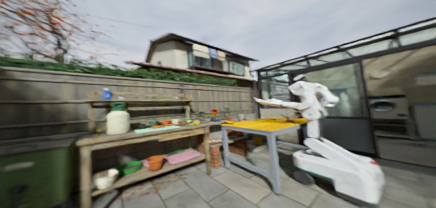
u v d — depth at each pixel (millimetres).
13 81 1285
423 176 1444
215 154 1885
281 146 2696
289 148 2552
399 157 1939
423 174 1482
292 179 1502
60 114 1446
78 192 1434
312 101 1350
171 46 6966
